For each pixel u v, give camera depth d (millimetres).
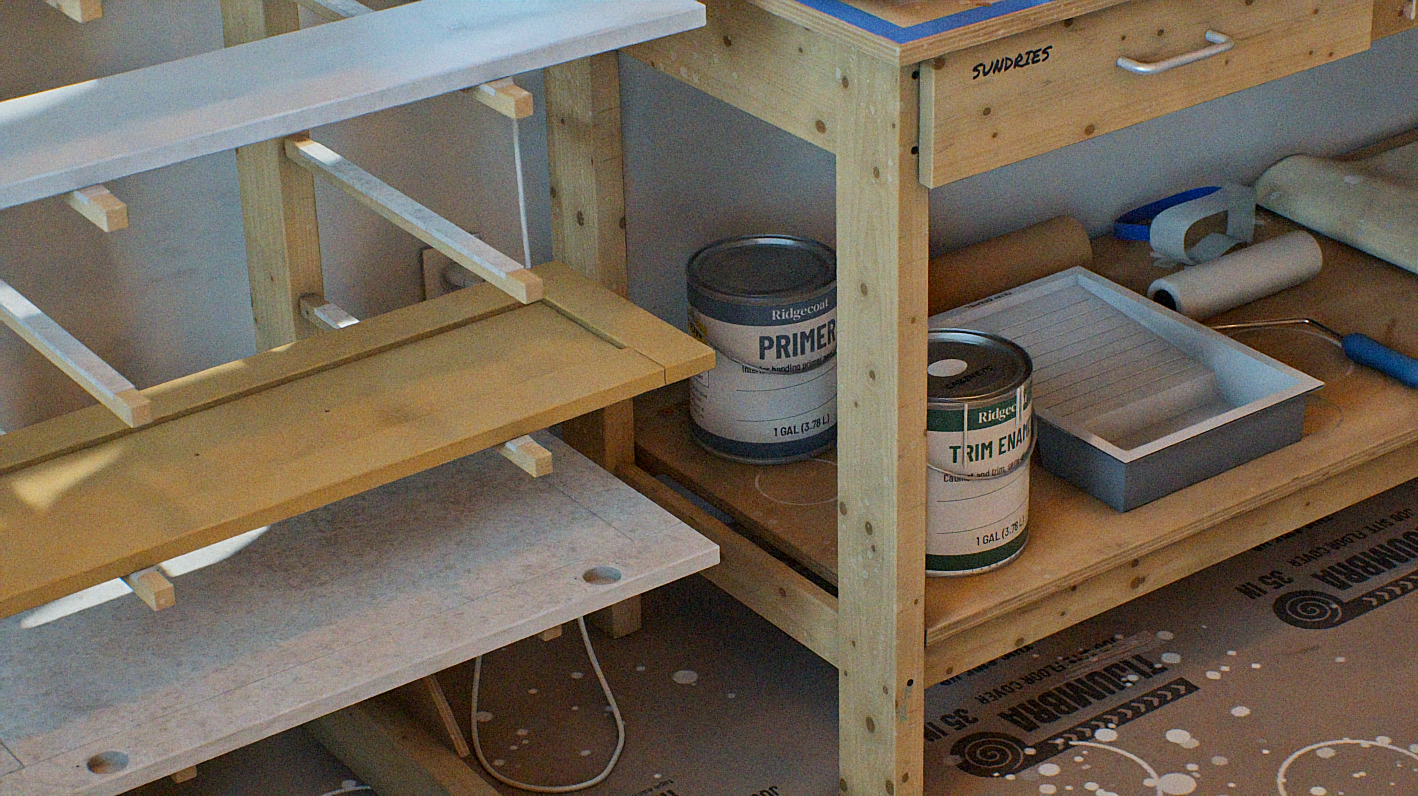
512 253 3158
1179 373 3193
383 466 2473
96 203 2194
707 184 3286
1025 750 3033
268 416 2573
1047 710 3099
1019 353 2891
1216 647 3203
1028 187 3592
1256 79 2766
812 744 3053
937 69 2518
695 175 3271
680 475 3103
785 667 3187
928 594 2862
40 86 2757
